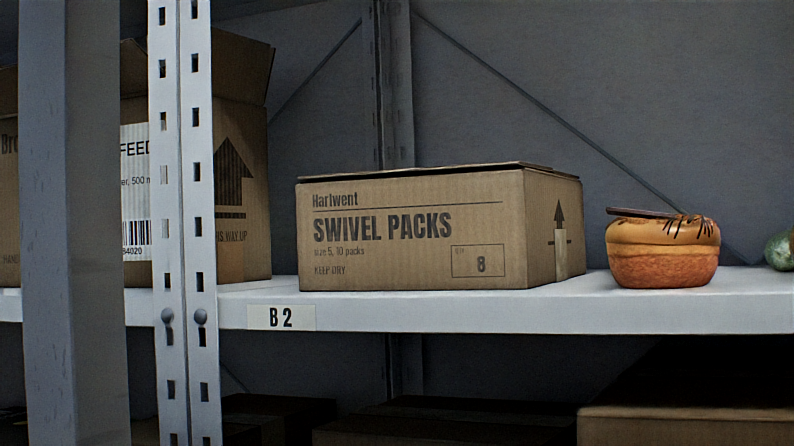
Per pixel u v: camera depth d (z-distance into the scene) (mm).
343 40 1209
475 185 722
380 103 1162
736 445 591
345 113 1226
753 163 991
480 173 721
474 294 675
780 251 783
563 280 819
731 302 580
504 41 1125
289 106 1267
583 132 1080
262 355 1283
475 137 1142
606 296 618
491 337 1130
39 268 487
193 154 773
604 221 1067
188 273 774
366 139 1191
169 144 785
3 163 1069
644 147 1047
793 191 971
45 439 485
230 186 1014
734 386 708
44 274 485
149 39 798
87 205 490
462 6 1151
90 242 491
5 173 1067
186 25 779
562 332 632
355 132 1219
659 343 1019
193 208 773
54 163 482
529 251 712
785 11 975
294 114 1263
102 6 505
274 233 1276
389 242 753
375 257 758
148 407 1380
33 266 490
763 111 986
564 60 1091
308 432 1053
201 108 770
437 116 1165
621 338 1057
